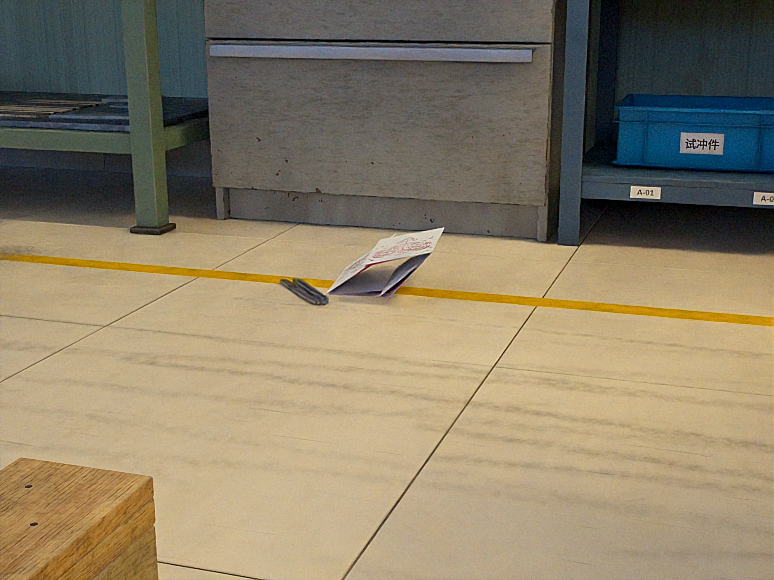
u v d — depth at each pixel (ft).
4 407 4.518
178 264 6.727
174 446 4.133
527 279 6.360
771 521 3.550
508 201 7.175
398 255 5.835
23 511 2.642
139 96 7.282
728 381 4.760
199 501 3.701
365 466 3.955
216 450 4.095
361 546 3.404
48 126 7.712
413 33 7.087
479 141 7.133
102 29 9.544
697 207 8.270
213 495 3.742
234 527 3.525
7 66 9.935
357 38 7.211
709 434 4.216
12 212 8.228
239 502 3.692
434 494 3.740
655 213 8.073
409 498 3.712
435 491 3.762
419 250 5.842
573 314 5.702
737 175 6.931
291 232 7.547
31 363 5.028
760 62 7.965
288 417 4.396
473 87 7.055
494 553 3.359
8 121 7.803
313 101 7.419
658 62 8.183
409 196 7.379
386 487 3.793
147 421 4.365
